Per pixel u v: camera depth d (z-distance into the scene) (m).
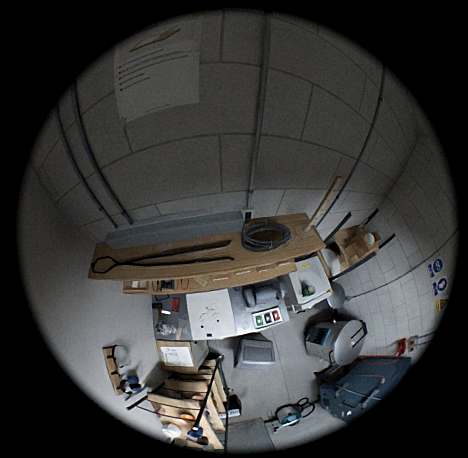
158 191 0.354
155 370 0.478
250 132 0.272
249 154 0.328
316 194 0.520
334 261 1.092
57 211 0.157
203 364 0.938
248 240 0.457
